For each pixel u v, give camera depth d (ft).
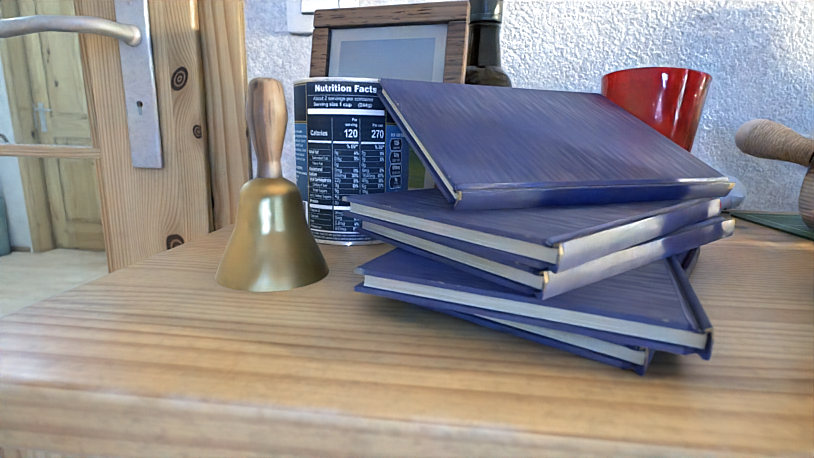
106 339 0.548
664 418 0.417
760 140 1.420
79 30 1.533
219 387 0.451
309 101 0.979
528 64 1.667
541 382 0.474
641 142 0.949
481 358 0.521
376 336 0.572
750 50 1.572
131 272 0.802
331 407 0.424
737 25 1.560
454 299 0.577
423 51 1.308
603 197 0.762
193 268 0.832
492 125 0.862
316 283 0.765
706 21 1.569
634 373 0.496
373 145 0.987
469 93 0.977
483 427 0.403
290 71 1.777
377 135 0.987
